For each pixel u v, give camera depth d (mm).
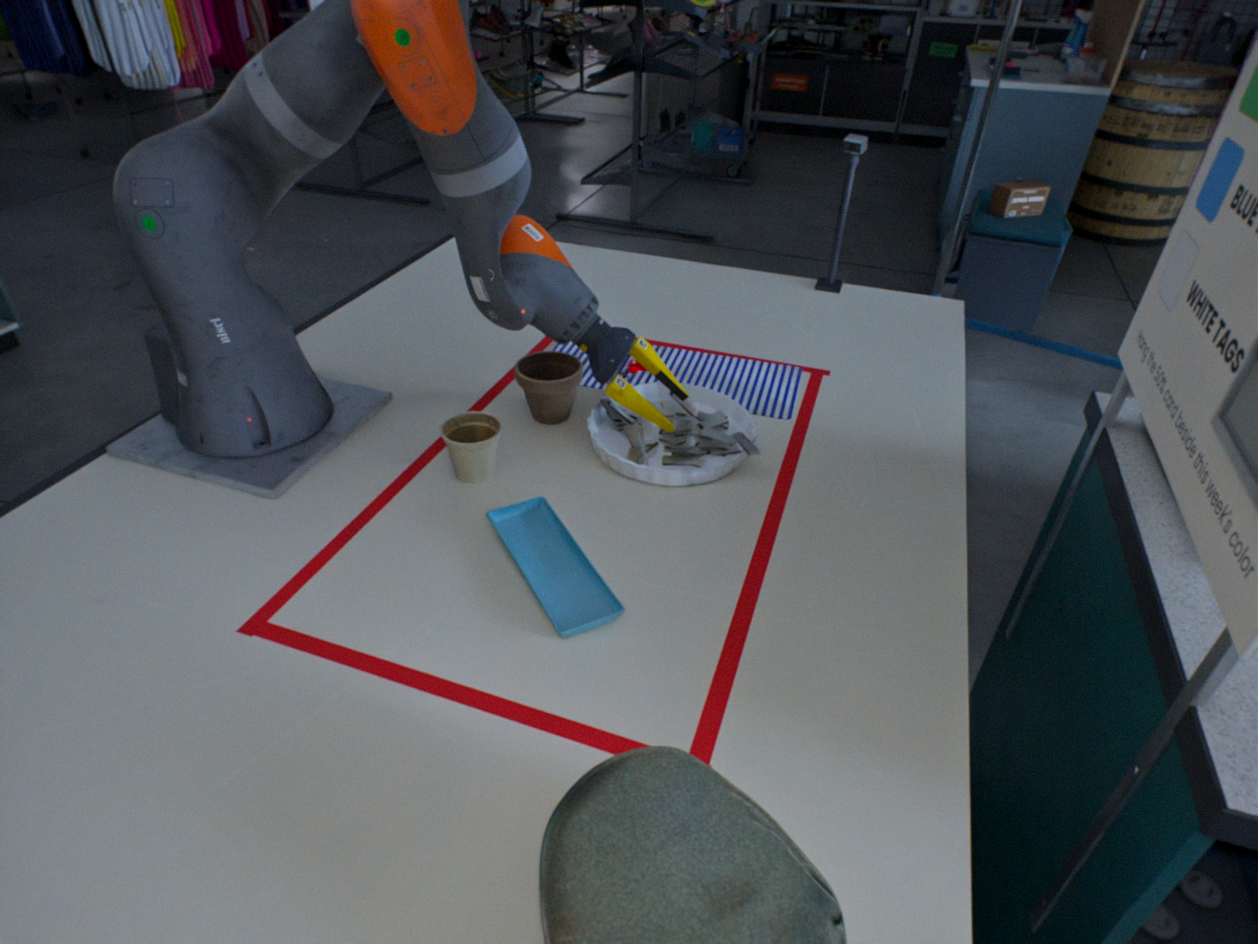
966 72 4736
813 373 1519
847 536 1120
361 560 1056
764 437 1329
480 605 993
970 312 3462
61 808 760
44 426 2711
